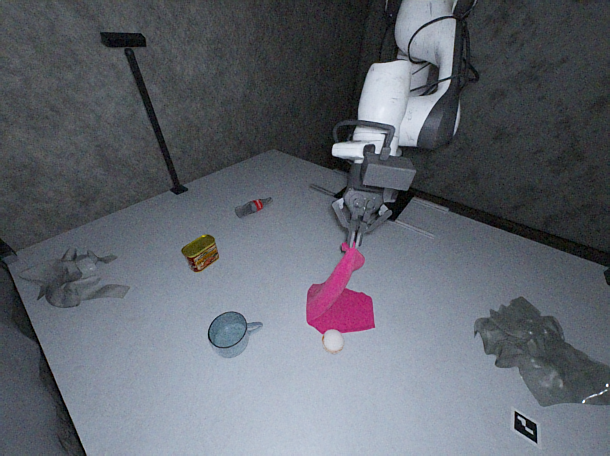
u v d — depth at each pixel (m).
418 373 0.532
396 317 0.637
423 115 0.434
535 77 1.779
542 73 1.748
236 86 1.420
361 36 2.213
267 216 0.971
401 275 0.751
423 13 0.461
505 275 0.765
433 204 1.045
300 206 1.035
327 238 0.877
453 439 0.446
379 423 0.461
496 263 0.805
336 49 2.007
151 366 0.526
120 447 0.422
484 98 2.013
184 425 0.449
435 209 1.048
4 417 0.357
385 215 0.470
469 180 2.391
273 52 1.524
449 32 0.445
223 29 1.224
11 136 0.823
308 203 1.056
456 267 0.785
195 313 0.627
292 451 0.426
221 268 0.750
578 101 1.710
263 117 1.690
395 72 0.383
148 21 0.979
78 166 1.000
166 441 0.431
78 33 0.844
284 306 0.652
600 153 1.769
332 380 0.516
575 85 1.683
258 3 1.310
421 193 2.719
